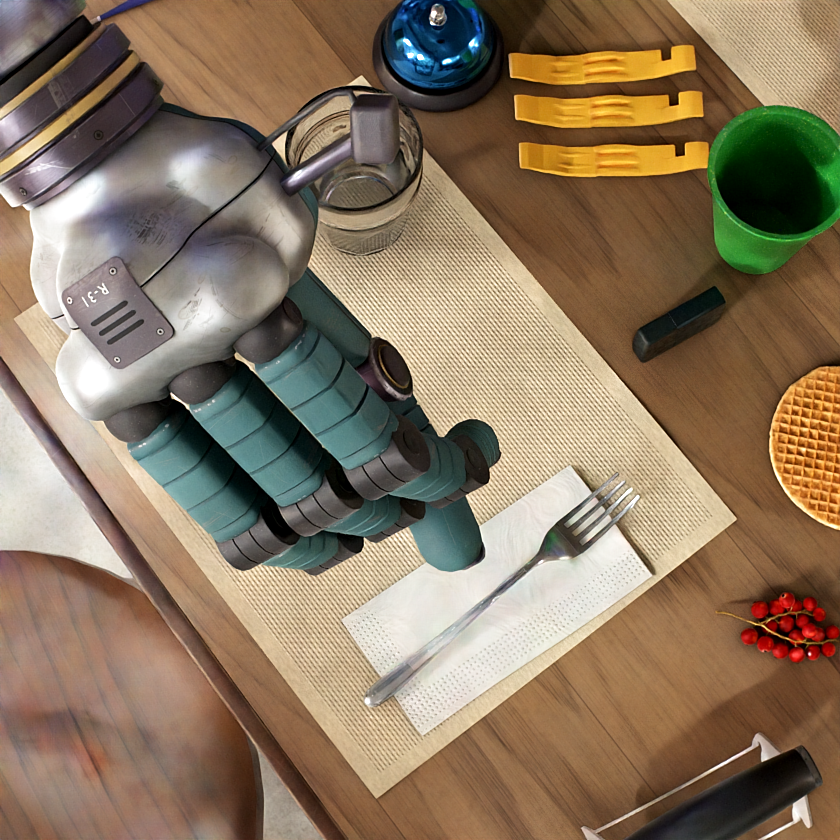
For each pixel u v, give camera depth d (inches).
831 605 43.78
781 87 47.39
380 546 44.35
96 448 45.13
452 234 46.44
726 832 37.23
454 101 47.01
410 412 35.69
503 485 44.70
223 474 32.33
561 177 46.83
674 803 42.60
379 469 31.65
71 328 30.78
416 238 46.43
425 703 43.18
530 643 43.51
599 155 46.85
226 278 29.81
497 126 47.23
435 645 43.20
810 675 43.34
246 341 30.37
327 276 46.20
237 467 32.67
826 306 45.79
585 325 45.76
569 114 47.14
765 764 37.77
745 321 45.72
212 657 43.70
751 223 46.12
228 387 31.11
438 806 42.69
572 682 43.41
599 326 45.74
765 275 46.03
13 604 55.84
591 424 45.06
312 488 32.05
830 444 44.65
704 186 46.70
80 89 30.08
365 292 46.07
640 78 47.31
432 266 46.22
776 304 45.82
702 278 46.04
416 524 35.70
